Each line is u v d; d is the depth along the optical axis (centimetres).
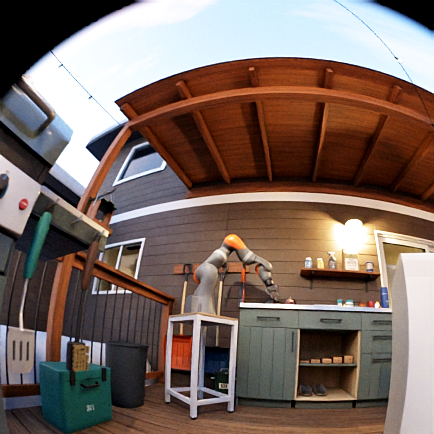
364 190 249.8
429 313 55.0
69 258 103.8
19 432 42.0
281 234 258.2
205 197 282.3
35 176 22.0
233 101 111.4
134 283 185.3
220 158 224.9
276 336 183.3
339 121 145.5
